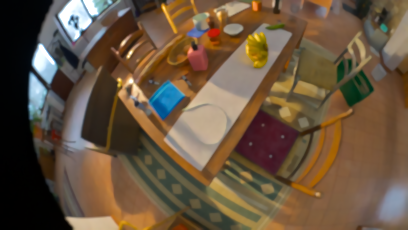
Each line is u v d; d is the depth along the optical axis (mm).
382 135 1197
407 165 841
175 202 983
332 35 2113
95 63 1354
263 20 987
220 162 532
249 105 650
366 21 2241
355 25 2485
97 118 626
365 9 2473
